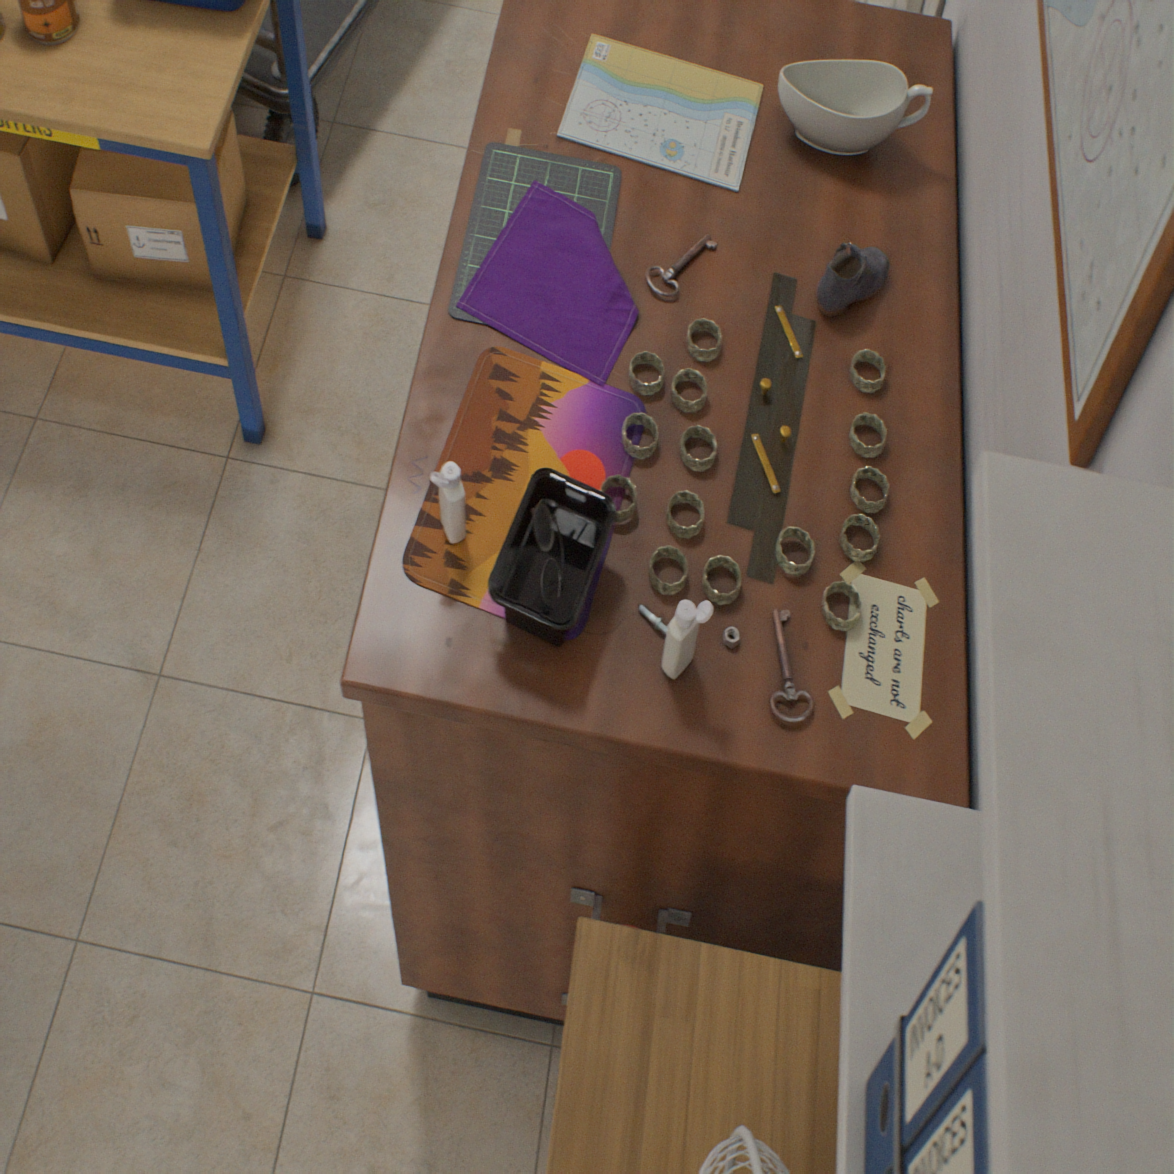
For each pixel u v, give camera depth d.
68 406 2.829
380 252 3.103
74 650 2.554
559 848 1.758
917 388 1.803
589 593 1.608
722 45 2.116
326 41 2.991
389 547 1.621
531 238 1.879
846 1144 0.907
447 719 1.547
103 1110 2.161
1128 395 1.194
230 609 2.622
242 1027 2.241
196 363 2.680
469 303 1.813
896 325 1.856
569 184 1.938
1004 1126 0.577
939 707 1.570
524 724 1.526
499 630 1.577
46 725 2.476
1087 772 0.662
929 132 2.053
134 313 2.697
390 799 1.738
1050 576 0.717
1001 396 1.636
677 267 1.863
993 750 0.664
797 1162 1.314
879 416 1.775
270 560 2.682
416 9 3.529
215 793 2.437
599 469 1.697
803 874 1.697
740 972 1.401
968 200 1.958
